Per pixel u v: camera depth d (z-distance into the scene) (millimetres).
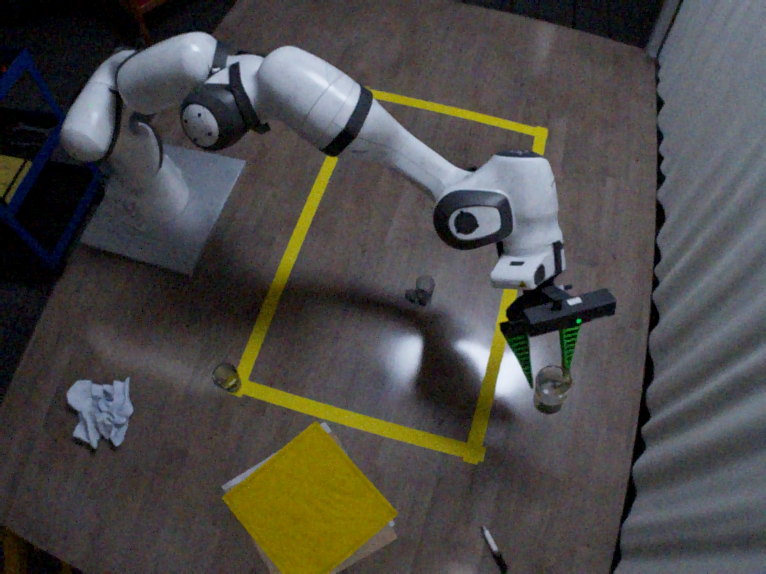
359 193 1270
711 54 1029
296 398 1064
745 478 607
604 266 1186
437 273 1180
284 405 1058
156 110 882
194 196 1253
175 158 1304
